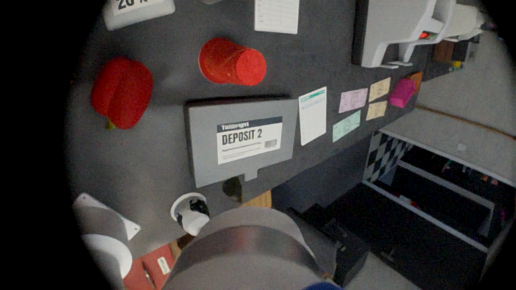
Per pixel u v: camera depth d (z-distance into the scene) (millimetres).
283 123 461
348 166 2917
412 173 4392
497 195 3406
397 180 4766
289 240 89
